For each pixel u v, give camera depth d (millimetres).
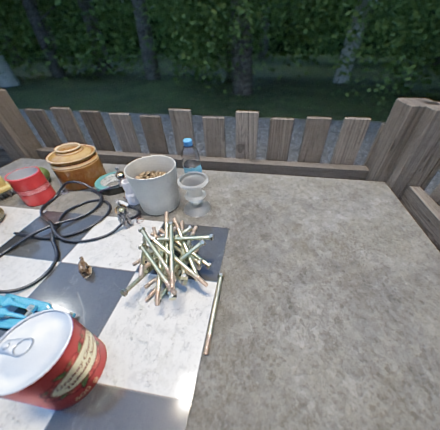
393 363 320
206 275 437
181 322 366
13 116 816
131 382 303
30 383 218
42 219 576
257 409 282
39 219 576
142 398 289
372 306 388
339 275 438
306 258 472
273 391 296
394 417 275
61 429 267
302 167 780
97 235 528
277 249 492
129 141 857
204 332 353
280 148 785
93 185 701
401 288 415
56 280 431
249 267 455
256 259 471
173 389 296
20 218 579
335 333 353
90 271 443
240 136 777
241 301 397
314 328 359
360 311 381
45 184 623
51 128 872
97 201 639
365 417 275
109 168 802
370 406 283
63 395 260
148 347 337
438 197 601
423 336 348
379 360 323
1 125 790
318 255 478
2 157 960
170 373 310
